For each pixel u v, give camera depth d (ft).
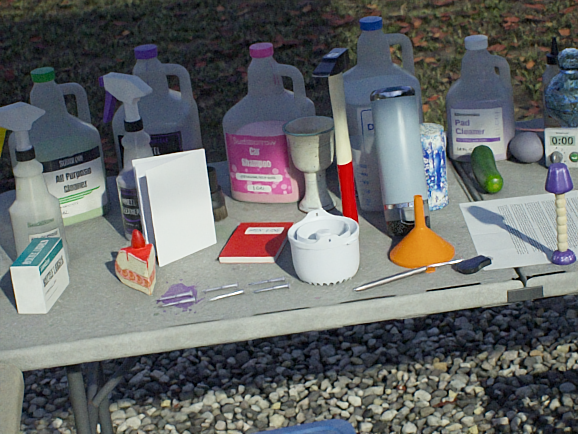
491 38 21.118
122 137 9.681
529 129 10.287
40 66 22.169
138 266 8.499
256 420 12.066
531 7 22.285
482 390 12.146
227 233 9.210
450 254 8.521
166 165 8.721
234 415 12.193
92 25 24.168
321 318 8.151
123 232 9.400
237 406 12.355
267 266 8.703
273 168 9.443
